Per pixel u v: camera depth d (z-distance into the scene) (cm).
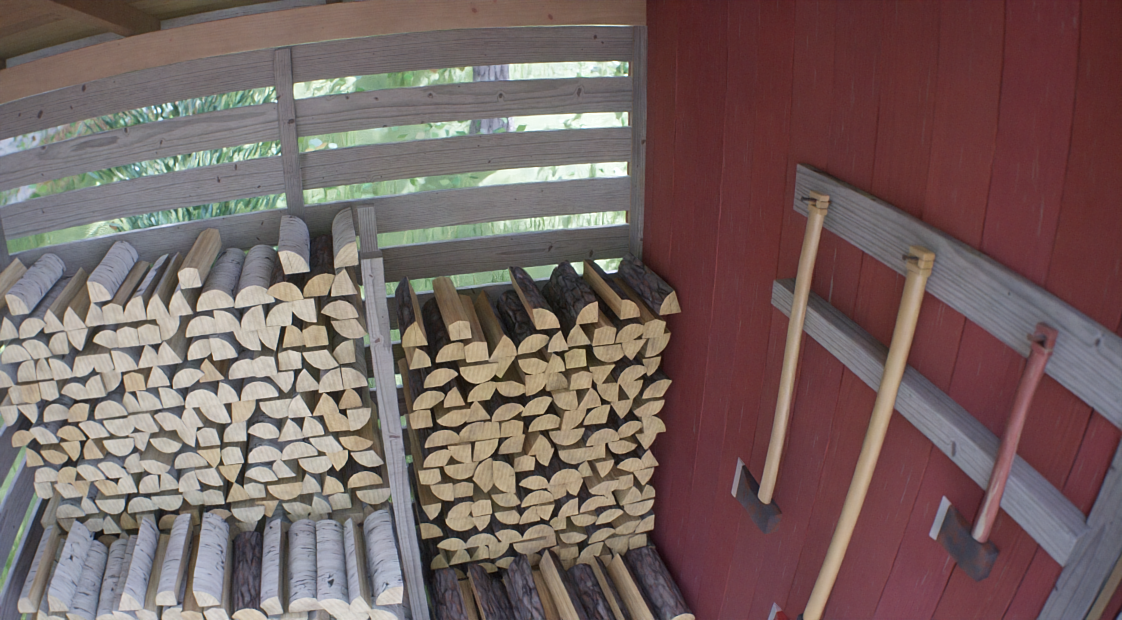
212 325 169.1
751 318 162.1
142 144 178.4
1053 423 79.3
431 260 215.2
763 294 155.5
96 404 177.5
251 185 192.2
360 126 193.4
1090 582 70.1
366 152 196.9
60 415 167.6
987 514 84.5
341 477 199.0
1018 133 79.3
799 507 148.7
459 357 190.2
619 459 217.4
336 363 180.1
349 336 180.2
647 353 202.7
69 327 158.2
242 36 168.9
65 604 149.7
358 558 180.5
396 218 207.2
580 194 217.7
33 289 158.4
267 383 178.6
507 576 214.0
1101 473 70.7
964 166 91.0
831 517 136.6
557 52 197.5
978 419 94.5
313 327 175.6
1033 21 71.4
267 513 194.7
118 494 183.0
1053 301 75.8
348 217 188.0
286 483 191.8
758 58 141.5
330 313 174.3
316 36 174.2
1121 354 65.1
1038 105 74.5
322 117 189.5
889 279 112.8
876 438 109.0
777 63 135.0
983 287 88.6
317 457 192.4
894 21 98.9
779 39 132.4
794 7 125.0
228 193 191.3
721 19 153.1
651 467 220.2
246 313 169.0
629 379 203.6
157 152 180.6
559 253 224.2
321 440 189.3
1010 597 87.0
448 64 191.9
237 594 166.1
